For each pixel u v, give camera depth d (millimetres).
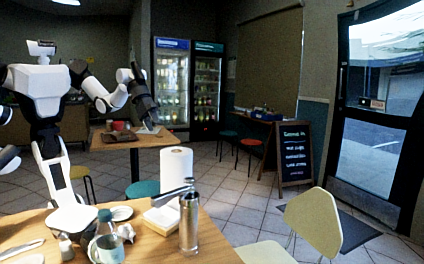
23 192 2217
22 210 1909
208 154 3869
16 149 584
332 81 2400
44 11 5161
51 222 607
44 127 1022
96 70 6115
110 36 6059
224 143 4616
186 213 597
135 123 5369
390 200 1816
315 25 2511
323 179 2598
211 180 2845
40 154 1033
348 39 2131
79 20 5569
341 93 2307
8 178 2541
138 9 4038
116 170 3062
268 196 2489
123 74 918
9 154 569
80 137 3648
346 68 2205
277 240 1764
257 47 3599
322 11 2363
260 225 1967
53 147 1066
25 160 3143
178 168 805
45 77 936
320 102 2582
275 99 3278
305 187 2730
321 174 2624
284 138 2483
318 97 2604
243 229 1907
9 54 5122
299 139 2545
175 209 840
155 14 4382
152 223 719
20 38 5131
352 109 2193
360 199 2107
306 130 2582
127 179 2797
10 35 5077
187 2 4580
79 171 1882
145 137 1957
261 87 3566
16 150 584
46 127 1030
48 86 959
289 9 2858
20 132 3192
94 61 6038
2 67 861
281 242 1738
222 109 4894
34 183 2437
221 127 4991
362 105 2080
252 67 3757
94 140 1805
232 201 2359
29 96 896
